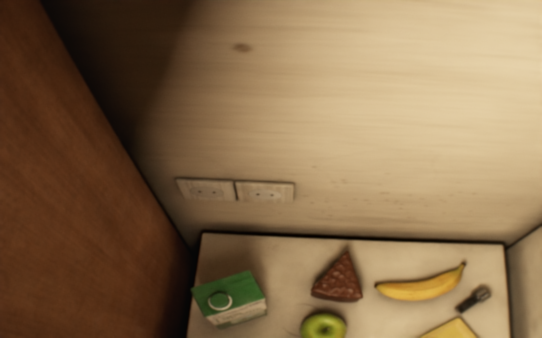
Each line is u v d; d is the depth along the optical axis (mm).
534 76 516
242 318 889
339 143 689
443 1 426
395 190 830
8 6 370
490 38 466
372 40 485
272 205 926
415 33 470
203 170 799
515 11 428
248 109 621
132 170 731
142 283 813
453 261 1003
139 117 653
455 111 595
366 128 647
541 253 900
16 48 393
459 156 703
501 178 762
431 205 883
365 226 1009
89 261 588
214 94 593
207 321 950
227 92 588
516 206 867
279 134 676
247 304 780
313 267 1003
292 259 1012
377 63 519
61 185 505
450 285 947
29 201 441
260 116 635
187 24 478
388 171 763
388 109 601
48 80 456
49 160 475
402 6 437
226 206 945
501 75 520
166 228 953
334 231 1049
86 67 552
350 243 1027
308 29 476
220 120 650
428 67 519
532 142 651
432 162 726
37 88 437
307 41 493
